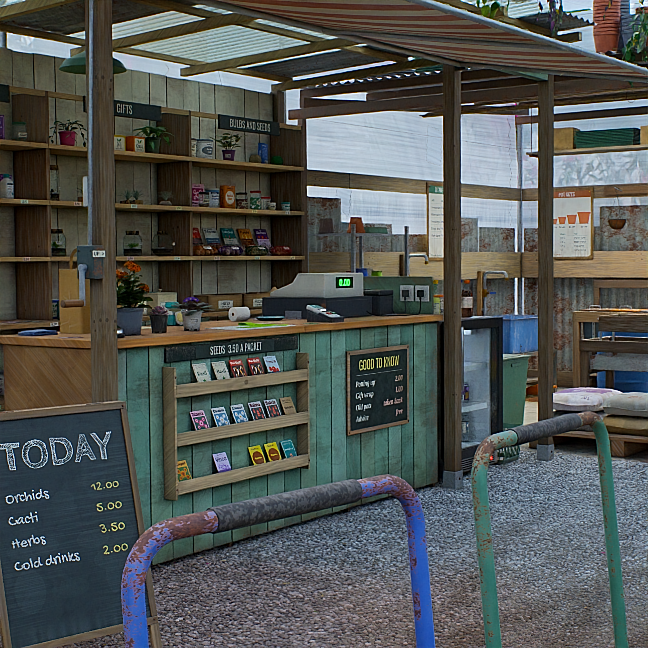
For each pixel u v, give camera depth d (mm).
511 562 4848
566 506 5933
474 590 4453
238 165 7722
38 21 6445
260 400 5233
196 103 7783
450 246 6345
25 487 3490
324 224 8660
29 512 3481
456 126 6315
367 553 5015
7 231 6595
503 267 11199
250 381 5070
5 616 3364
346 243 9327
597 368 8589
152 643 3646
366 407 5858
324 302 5917
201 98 7816
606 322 8564
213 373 4984
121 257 6895
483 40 4819
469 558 4913
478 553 1878
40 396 4705
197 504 4923
